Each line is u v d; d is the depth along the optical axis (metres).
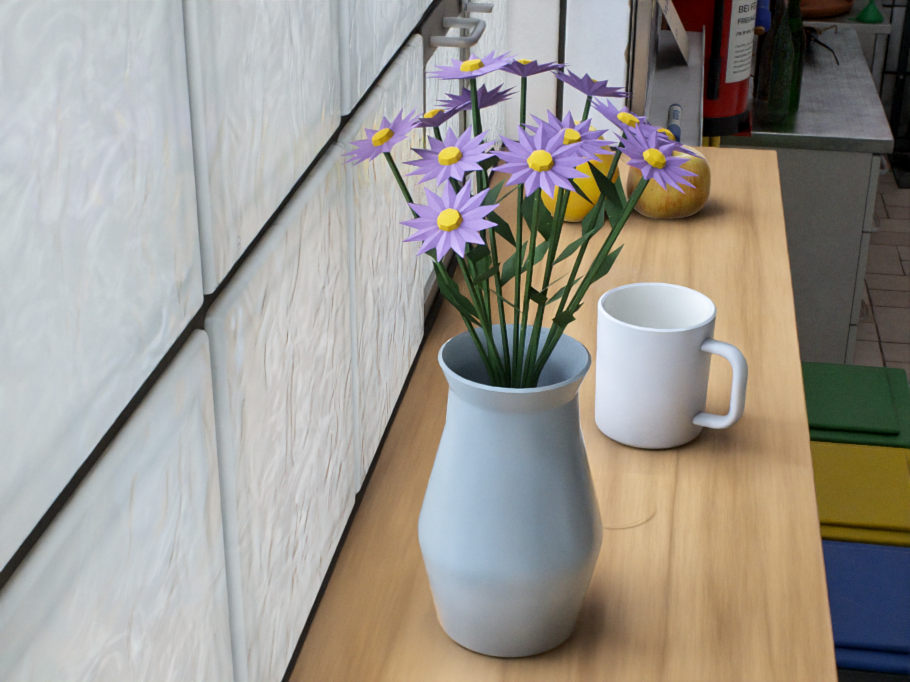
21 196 0.428
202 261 0.613
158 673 0.581
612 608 0.852
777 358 1.144
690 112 1.929
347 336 0.877
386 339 1.003
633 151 0.683
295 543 0.786
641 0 1.604
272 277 0.701
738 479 0.982
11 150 0.420
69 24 0.453
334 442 0.863
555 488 0.767
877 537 2.163
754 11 2.477
